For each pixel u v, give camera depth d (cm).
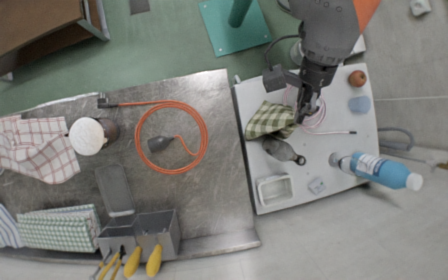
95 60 153.4
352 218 53.7
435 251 27.3
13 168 61.7
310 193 66.8
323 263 40.4
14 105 152.6
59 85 152.9
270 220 66.6
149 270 39.0
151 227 61.3
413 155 78.2
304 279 37.5
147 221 61.3
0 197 61.6
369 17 25.7
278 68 41.2
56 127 62.2
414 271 26.1
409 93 89.1
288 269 42.1
